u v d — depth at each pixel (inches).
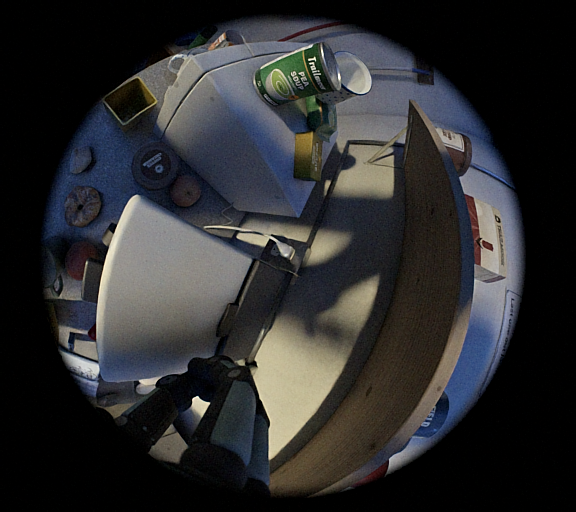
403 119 16.02
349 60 3.33
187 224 3.88
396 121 16.58
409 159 10.25
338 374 9.09
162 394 2.08
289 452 6.33
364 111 20.70
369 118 20.03
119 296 2.36
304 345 11.32
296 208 12.26
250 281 6.74
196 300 4.76
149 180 6.96
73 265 3.37
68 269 3.05
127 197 7.60
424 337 3.37
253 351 12.14
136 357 2.73
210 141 7.17
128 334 2.57
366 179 14.94
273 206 13.09
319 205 16.47
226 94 3.88
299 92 4.58
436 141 4.03
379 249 11.62
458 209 2.94
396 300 8.21
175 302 4.02
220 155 8.40
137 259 2.74
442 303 3.08
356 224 13.53
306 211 16.96
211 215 15.87
